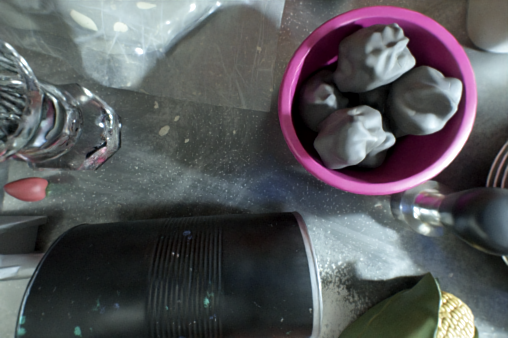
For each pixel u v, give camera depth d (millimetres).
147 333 188
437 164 230
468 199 221
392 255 296
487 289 298
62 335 183
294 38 303
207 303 187
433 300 249
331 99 241
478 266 299
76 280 188
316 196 295
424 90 215
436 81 221
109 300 185
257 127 296
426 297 253
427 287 258
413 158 248
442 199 250
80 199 283
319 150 227
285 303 190
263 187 293
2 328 276
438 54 242
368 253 295
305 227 214
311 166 226
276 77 300
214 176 291
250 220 225
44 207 282
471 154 305
